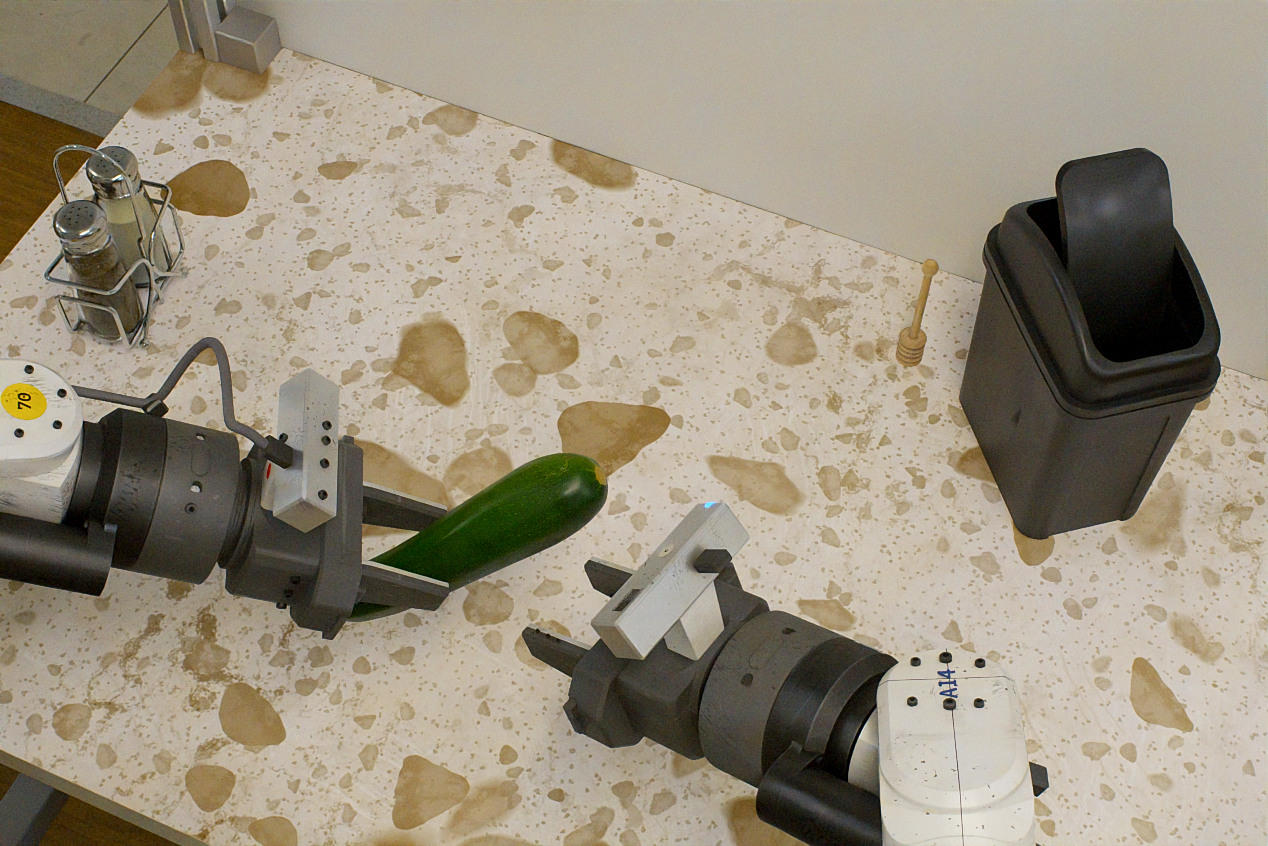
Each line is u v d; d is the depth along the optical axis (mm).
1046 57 1209
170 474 976
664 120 1414
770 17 1284
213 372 1346
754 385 1349
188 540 983
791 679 873
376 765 1170
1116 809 1163
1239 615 1245
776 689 874
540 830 1147
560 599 1243
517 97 1466
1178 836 1153
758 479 1301
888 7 1232
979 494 1298
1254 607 1249
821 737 857
